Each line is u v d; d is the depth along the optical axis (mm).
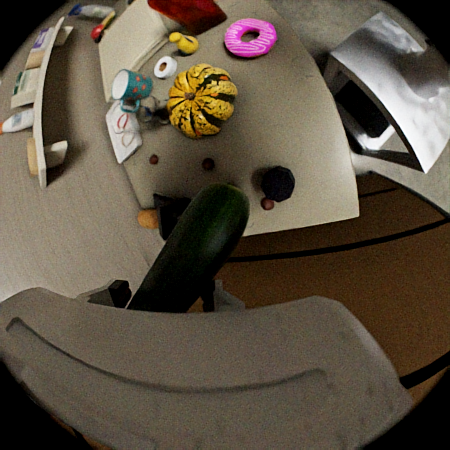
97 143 394
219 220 73
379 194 490
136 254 482
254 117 274
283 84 224
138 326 50
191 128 252
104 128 414
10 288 100
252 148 302
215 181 365
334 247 368
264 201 323
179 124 257
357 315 179
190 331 51
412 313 107
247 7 146
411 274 163
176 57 262
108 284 95
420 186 614
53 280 230
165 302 80
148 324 52
